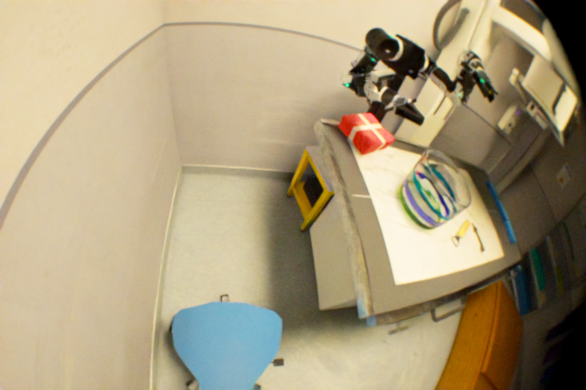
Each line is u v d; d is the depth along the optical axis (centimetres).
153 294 97.1
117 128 55.6
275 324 65.9
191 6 66.2
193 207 146.1
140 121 72.0
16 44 13.6
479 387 42.8
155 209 100.6
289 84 100.7
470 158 126.1
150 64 70.1
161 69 83.6
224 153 143.8
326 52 83.4
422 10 50.0
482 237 57.3
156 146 94.5
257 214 147.8
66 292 34.4
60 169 33.2
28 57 17.3
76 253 39.6
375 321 40.2
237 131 128.2
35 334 22.3
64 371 26.8
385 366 94.5
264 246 135.6
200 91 104.7
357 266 48.3
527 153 100.2
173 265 123.3
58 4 17.4
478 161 126.8
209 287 118.6
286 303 117.1
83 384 31.6
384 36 48.0
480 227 60.3
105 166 51.7
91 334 41.2
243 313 62.2
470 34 36.3
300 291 121.5
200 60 89.7
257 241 137.1
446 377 75.4
